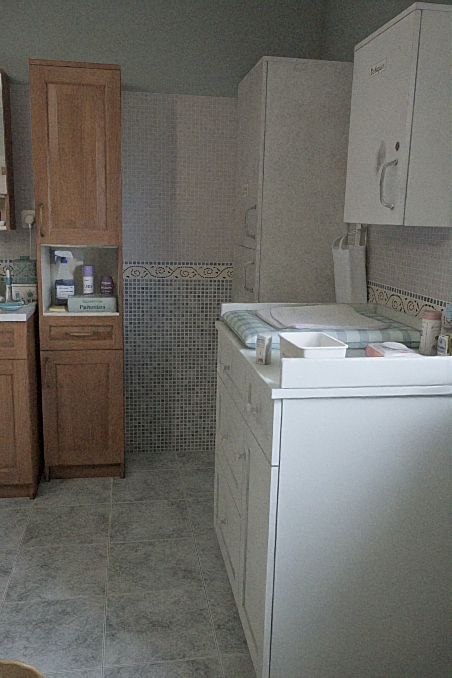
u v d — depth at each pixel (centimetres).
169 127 297.2
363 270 240.5
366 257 245.8
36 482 280.7
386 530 151.5
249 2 292.1
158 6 285.8
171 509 268.1
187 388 326.8
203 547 238.2
